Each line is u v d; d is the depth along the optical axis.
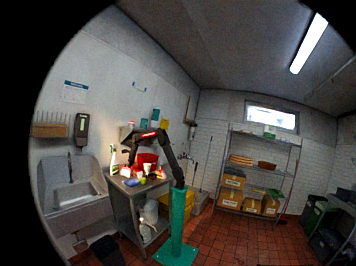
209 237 1.288
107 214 0.470
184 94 1.717
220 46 0.867
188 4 0.336
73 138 0.412
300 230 1.309
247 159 1.625
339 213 0.869
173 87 1.398
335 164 1.295
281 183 1.824
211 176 2.261
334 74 0.482
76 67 0.255
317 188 1.533
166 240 1.082
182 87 1.604
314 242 0.848
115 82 0.619
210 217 1.776
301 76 0.887
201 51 0.997
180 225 0.795
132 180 0.743
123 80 0.685
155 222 1.048
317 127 1.482
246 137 1.966
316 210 1.167
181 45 0.887
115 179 0.682
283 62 0.814
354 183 0.720
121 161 0.913
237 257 0.949
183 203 0.775
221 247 1.117
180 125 1.849
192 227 1.449
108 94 0.604
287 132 1.733
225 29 0.601
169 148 0.744
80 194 0.436
